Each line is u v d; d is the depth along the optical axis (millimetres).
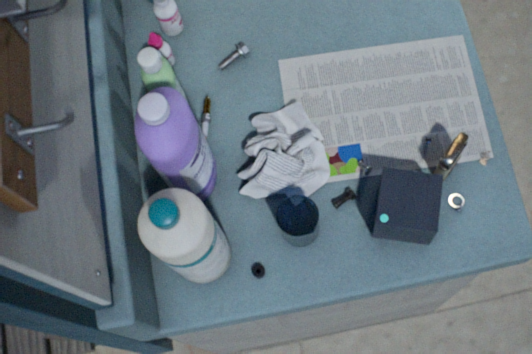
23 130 525
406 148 1011
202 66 1062
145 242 769
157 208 737
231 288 953
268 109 1036
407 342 1736
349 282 951
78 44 828
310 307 970
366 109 1032
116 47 1001
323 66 1056
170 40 1079
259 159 953
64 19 784
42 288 642
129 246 855
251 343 1565
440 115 1026
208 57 1067
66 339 1206
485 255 958
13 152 514
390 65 1054
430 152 1008
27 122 557
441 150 1008
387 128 1021
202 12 1093
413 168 1001
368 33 1073
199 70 1060
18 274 574
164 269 964
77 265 669
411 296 1290
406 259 959
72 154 725
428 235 910
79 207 714
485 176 994
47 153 645
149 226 761
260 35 1077
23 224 552
